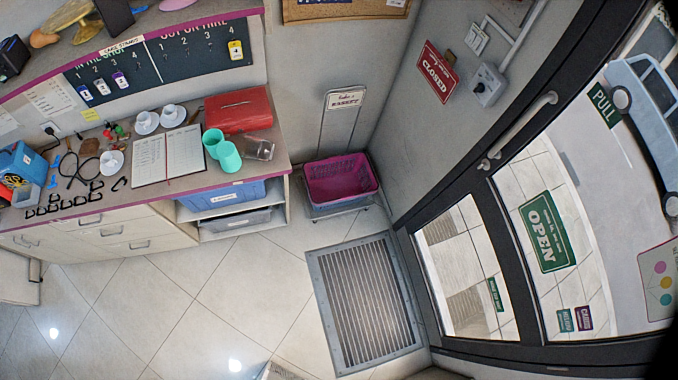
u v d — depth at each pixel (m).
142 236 1.278
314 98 1.334
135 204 0.909
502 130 0.697
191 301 1.535
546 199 0.541
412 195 1.403
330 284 1.578
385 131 1.577
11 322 1.308
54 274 1.560
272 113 1.061
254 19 0.845
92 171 0.957
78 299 1.489
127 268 1.622
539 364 0.511
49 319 1.384
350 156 1.697
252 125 0.979
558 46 0.406
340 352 1.377
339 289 1.563
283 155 0.969
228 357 1.373
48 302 1.448
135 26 0.552
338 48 1.071
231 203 1.298
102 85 0.847
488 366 0.789
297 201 1.847
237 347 1.405
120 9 0.500
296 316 1.495
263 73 1.082
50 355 1.245
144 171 0.936
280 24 0.914
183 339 1.417
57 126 0.974
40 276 1.540
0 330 1.247
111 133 1.045
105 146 1.013
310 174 1.767
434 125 1.080
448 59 0.857
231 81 1.080
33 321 1.353
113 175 0.946
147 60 0.857
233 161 0.890
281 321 1.482
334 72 1.197
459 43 0.783
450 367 1.097
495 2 0.547
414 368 1.292
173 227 1.253
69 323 1.394
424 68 0.980
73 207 0.881
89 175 0.948
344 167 1.789
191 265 1.646
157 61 0.875
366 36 1.034
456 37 0.786
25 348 1.226
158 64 0.888
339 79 1.245
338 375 1.306
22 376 1.094
